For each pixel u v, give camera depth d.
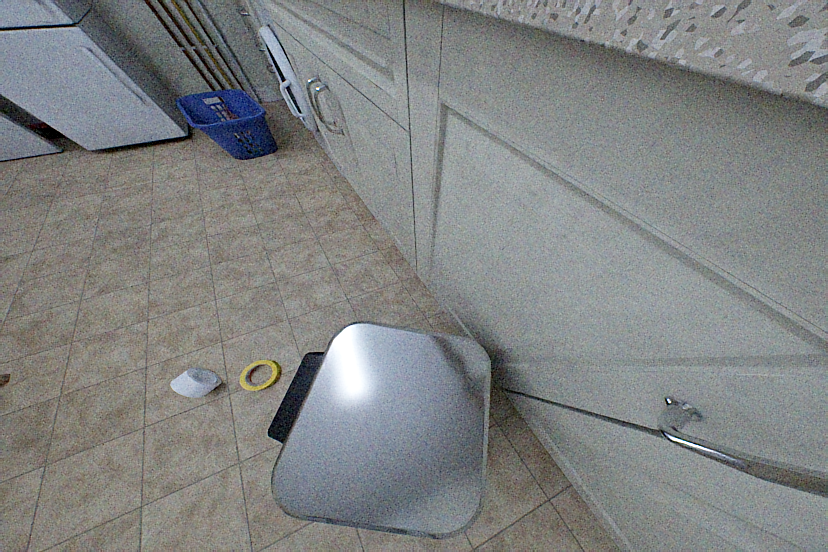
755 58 0.059
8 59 1.072
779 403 0.123
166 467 0.635
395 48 0.253
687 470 0.202
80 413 0.703
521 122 0.169
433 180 0.340
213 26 1.516
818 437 0.116
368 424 0.343
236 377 0.764
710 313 0.133
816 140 0.078
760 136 0.087
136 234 1.115
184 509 0.589
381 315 0.894
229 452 0.654
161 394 0.734
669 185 0.116
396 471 0.313
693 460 0.191
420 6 0.194
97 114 1.329
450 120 0.247
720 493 0.185
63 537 0.560
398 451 0.325
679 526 0.256
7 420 0.691
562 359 0.300
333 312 0.899
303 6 0.445
